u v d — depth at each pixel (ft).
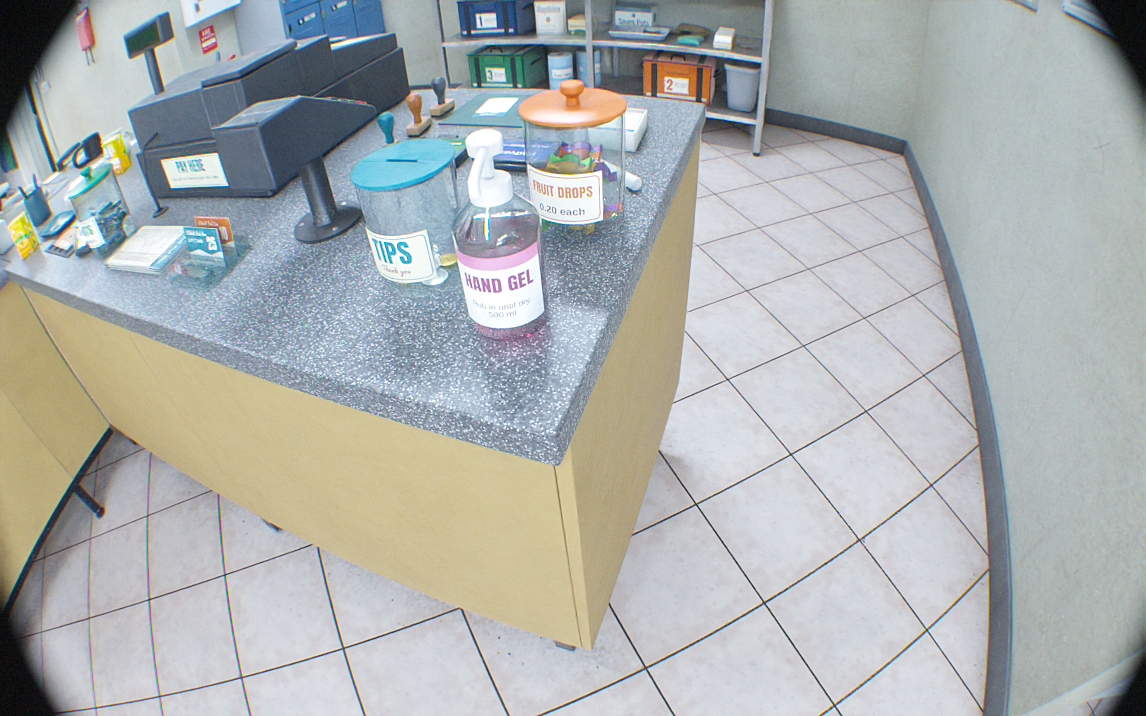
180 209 2.552
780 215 7.406
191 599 3.818
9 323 2.862
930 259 6.731
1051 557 2.817
